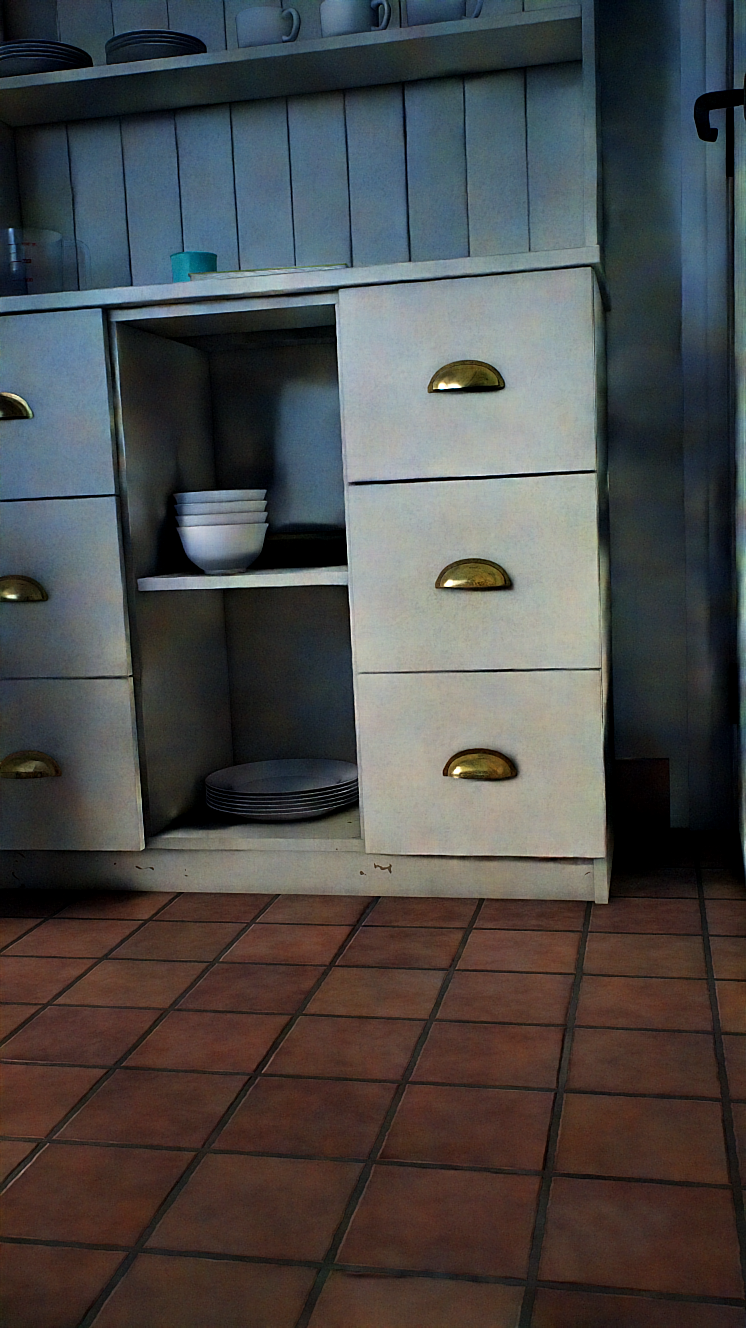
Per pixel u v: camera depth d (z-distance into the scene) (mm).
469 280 1670
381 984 1503
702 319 2021
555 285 1648
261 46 1915
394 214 2084
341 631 2195
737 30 1766
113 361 1809
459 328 1681
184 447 2057
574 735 1722
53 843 1910
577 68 1995
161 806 1936
